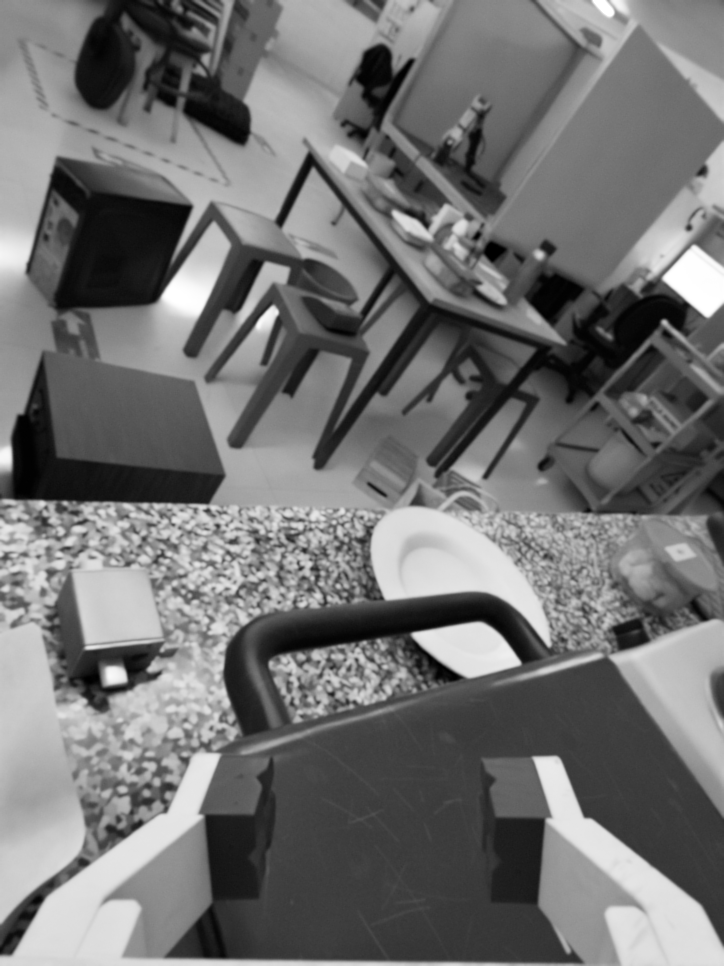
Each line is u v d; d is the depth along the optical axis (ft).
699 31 18.494
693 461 9.894
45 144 9.099
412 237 6.694
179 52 10.956
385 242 6.281
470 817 0.863
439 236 7.105
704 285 15.062
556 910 0.336
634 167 10.774
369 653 1.520
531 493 9.846
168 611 1.297
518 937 0.777
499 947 0.755
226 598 1.401
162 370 6.867
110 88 10.638
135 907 0.279
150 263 7.050
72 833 0.874
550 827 0.331
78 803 0.883
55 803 0.878
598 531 2.765
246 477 6.388
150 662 1.181
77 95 11.090
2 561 1.176
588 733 1.127
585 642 2.080
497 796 0.352
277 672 1.338
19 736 0.890
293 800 0.743
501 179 14.953
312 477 7.002
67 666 1.100
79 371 4.397
